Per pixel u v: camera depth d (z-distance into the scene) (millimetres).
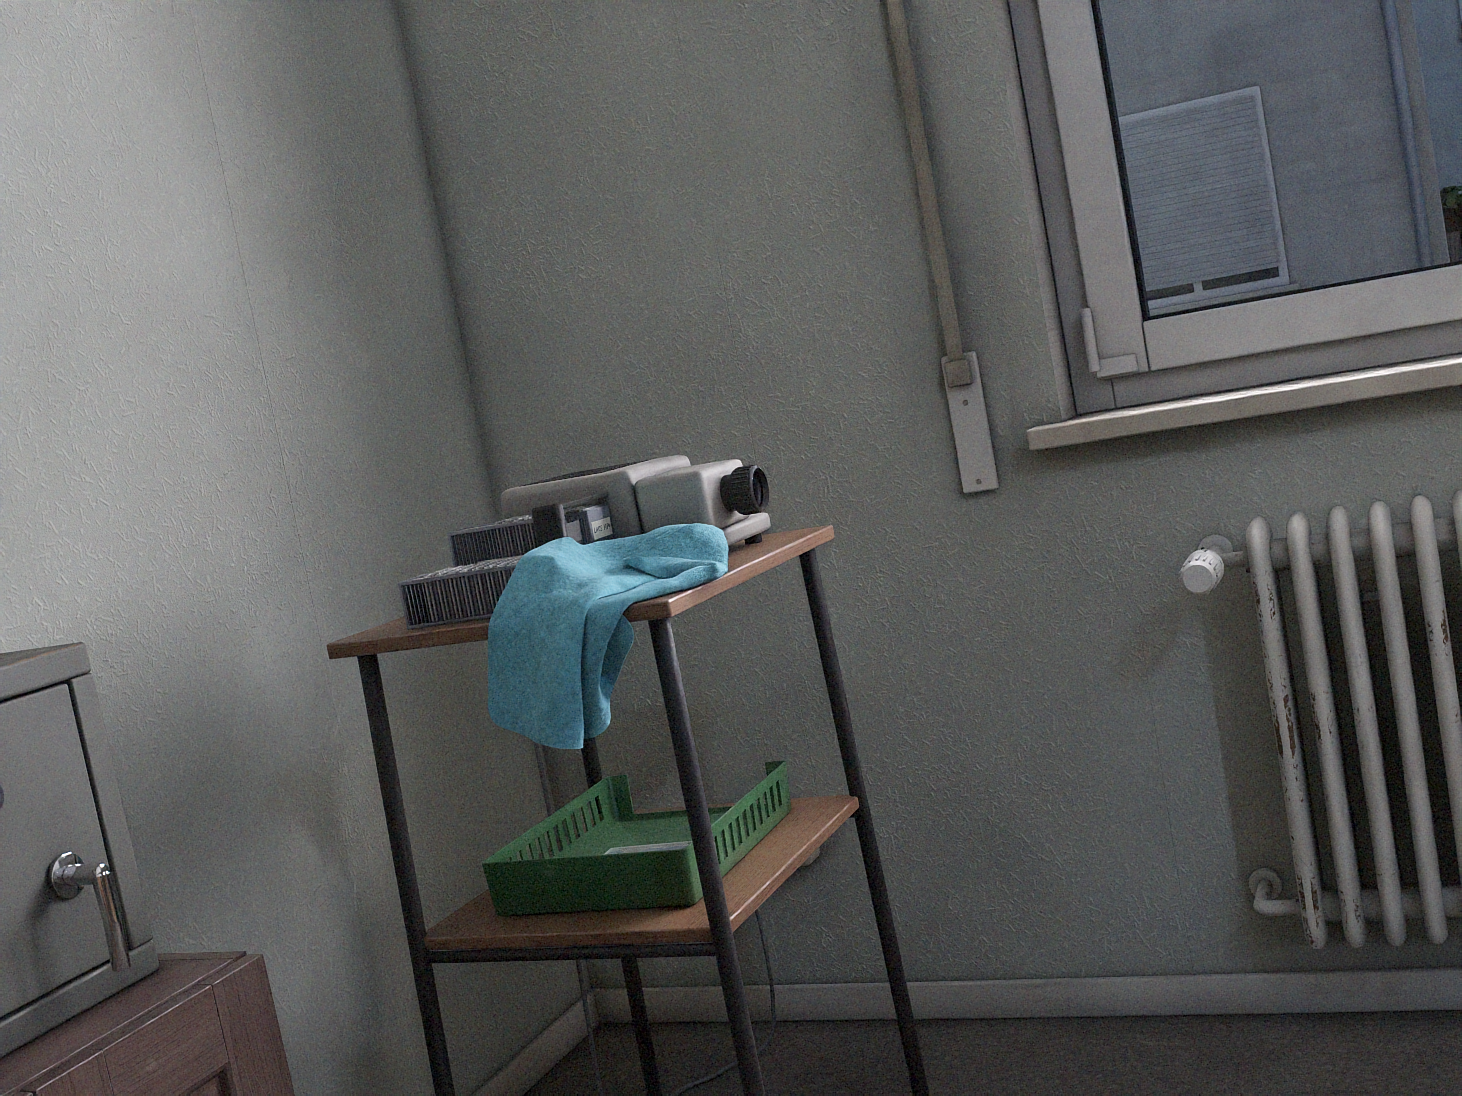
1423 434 2108
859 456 2412
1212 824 2297
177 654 1964
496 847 2542
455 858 2438
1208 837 2302
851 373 2396
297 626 2175
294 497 2204
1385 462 2131
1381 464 2134
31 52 1869
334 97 2405
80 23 1947
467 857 2467
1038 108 2328
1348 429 2143
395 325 2475
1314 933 2121
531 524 1864
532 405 2610
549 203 2541
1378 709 2185
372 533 2355
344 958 2173
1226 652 2251
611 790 2137
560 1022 2623
